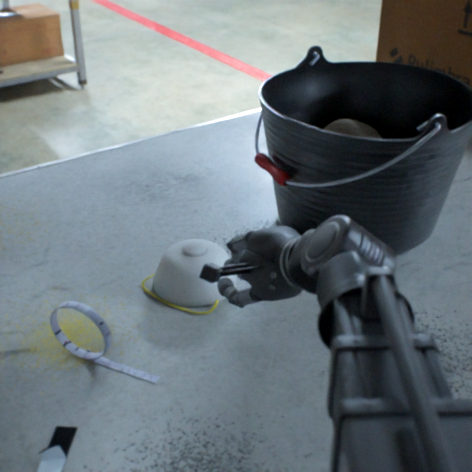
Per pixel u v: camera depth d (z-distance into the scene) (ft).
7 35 13.887
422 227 3.776
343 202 3.584
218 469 2.660
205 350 3.211
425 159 3.433
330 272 2.263
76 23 13.887
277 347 3.231
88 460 2.692
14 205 4.284
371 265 2.236
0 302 3.495
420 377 1.628
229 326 3.352
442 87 4.041
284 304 3.495
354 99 4.311
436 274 3.713
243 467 2.668
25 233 4.023
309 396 2.976
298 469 2.662
